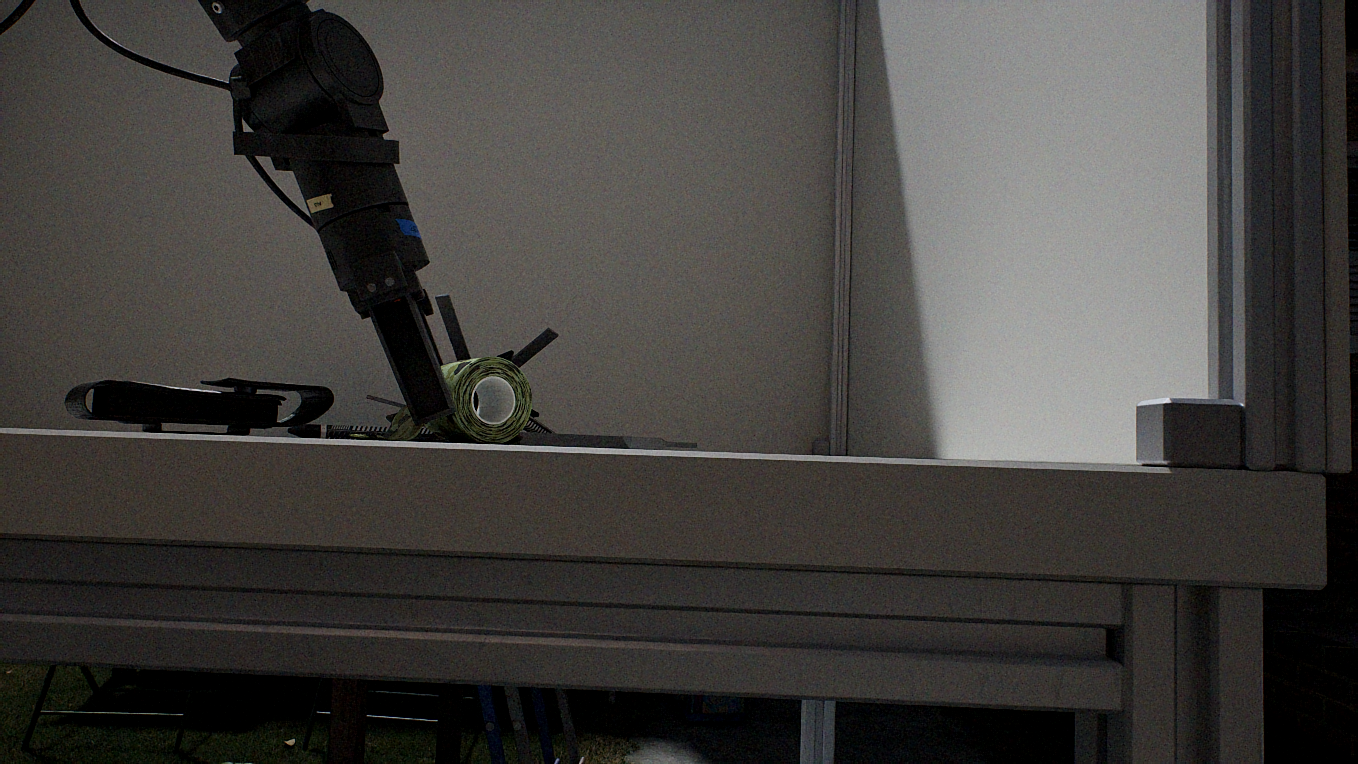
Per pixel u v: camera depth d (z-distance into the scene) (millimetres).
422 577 245
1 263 1156
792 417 1099
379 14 1156
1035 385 440
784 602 240
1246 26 236
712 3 1138
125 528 239
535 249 1127
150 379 1137
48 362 1144
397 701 2899
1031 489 230
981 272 538
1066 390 401
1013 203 482
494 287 1126
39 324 1148
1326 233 231
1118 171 355
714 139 1126
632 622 250
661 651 241
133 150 1158
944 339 622
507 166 1135
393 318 530
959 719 2946
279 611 254
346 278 539
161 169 1155
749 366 1106
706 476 234
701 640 246
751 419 1101
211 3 510
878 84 929
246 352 1134
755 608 241
